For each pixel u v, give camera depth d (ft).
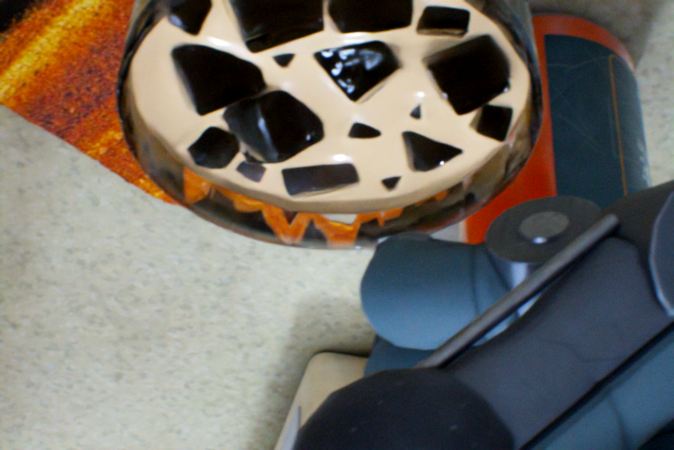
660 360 0.559
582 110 1.535
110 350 2.106
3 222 1.916
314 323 2.049
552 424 0.546
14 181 1.860
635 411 0.557
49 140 1.806
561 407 0.550
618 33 1.659
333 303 2.016
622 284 0.571
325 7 1.092
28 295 2.022
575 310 0.570
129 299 2.022
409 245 0.769
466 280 0.750
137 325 2.063
